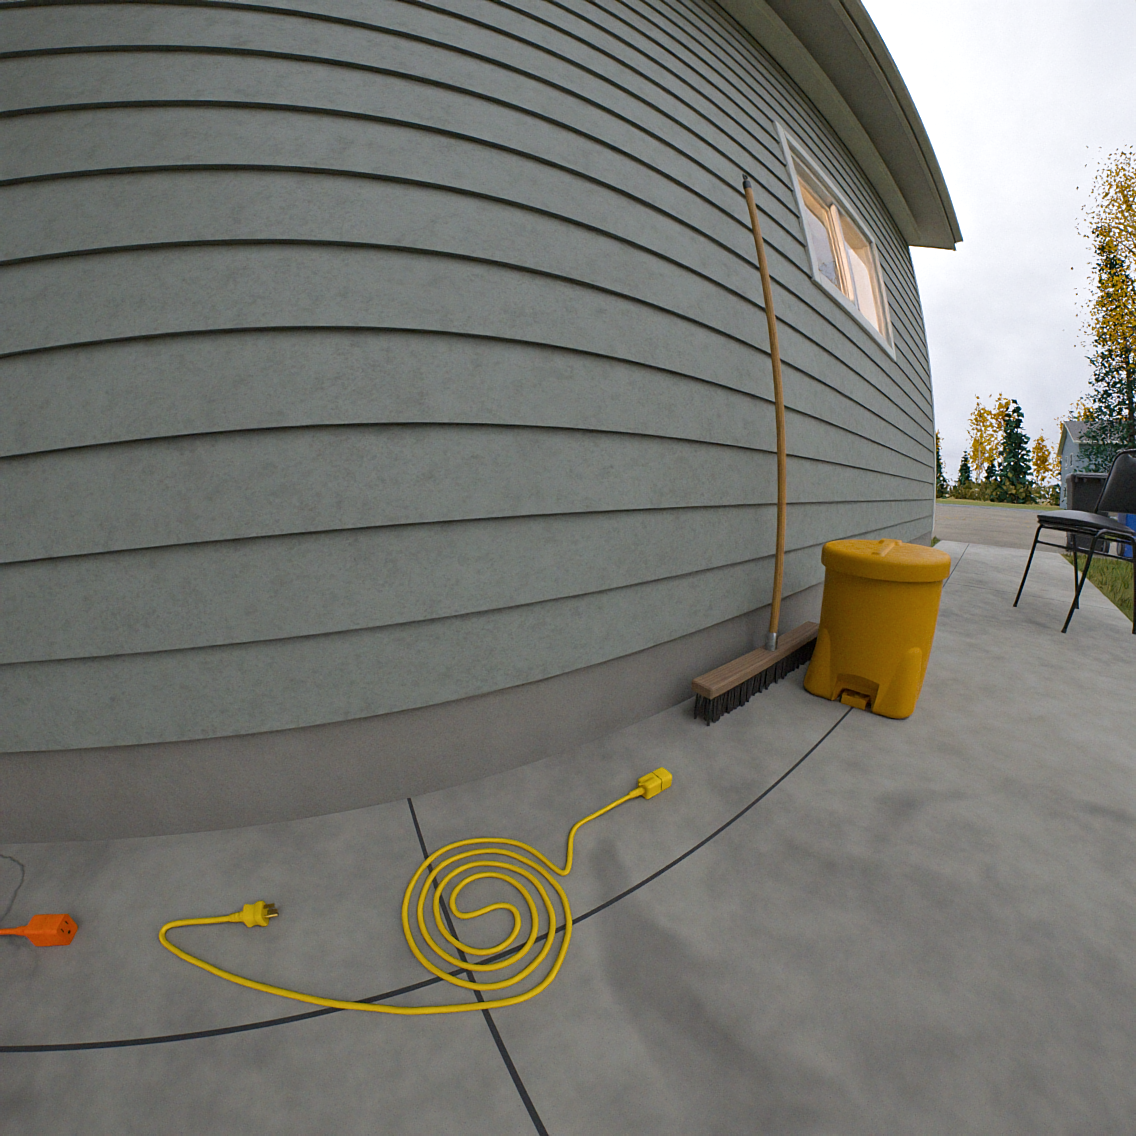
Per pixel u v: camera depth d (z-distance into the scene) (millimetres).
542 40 502
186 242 308
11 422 208
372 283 470
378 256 468
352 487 501
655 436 780
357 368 483
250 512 426
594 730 783
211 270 341
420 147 454
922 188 1731
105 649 311
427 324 520
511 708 675
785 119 1078
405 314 501
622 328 706
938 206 1800
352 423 488
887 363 1691
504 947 315
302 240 399
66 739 264
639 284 715
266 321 398
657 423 769
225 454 402
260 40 248
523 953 307
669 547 822
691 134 776
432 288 518
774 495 1025
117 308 274
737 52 903
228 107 274
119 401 302
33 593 248
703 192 798
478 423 587
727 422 890
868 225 1658
